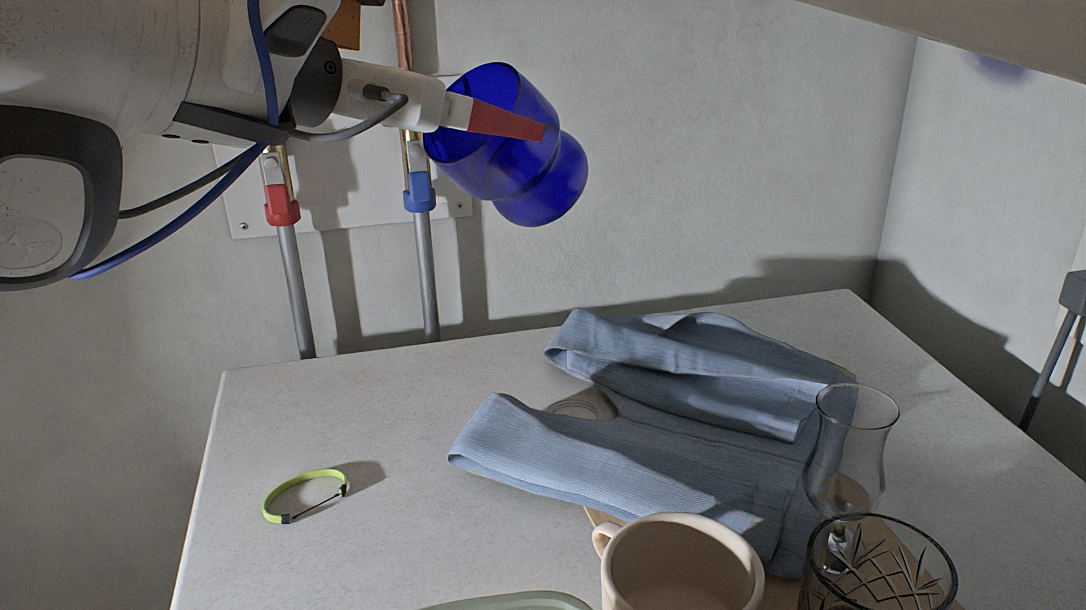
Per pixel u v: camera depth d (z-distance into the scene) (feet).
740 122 3.196
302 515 2.161
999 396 3.013
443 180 2.994
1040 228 2.733
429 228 2.928
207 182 1.380
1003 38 0.548
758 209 3.392
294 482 2.263
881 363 2.785
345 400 2.625
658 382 2.585
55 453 3.130
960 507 2.161
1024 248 2.811
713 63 3.062
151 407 3.140
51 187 1.193
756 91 3.154
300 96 1.428
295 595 1.923
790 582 1.925
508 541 2.070
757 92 3.157
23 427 3.053
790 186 3.379
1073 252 2.614
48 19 1.086
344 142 2.848
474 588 1.937
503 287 3.271
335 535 2.095
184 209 2.839
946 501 2.182
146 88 1.220
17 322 2.875
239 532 2.108
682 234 3.358
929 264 3.310
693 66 3.048
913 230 3.383
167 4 1.201
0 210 1.173
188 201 2.830
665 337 2.695
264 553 2.042
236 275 2.988
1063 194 2.625
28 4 1.068
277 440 2.445
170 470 3.281
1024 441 2.403
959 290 3.155
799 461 2.266
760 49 3.081
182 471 3.296
